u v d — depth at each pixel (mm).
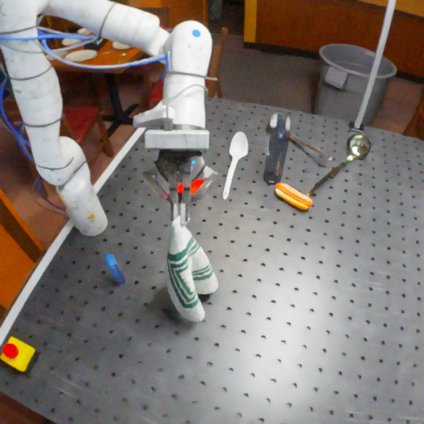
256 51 3536
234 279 858
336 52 2170
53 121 616
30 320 780
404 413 596
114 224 983
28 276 1605
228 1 4923
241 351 733
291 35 3287
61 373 692
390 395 631
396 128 2566
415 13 2555
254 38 3455
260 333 761
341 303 800
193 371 704
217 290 839
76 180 813
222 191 1059
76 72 2387
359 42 3075
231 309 804
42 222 1989
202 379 692
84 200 840
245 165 1135
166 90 530
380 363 698
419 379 645
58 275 871
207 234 953
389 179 1083
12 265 1483
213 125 1289
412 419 582
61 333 761
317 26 3099
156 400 659
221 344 746
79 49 2030
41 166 703
